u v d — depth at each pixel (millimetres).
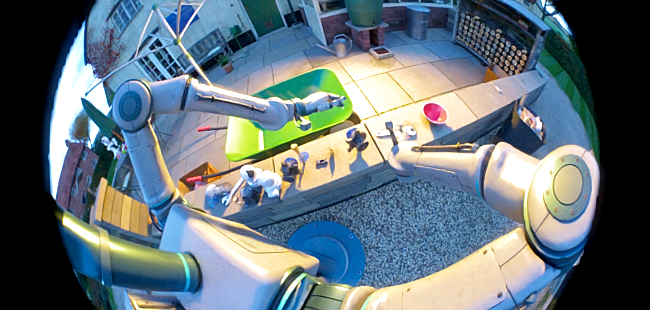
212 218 294
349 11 1739
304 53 2515
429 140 745
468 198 931
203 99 249
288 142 919
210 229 210
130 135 159
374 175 951
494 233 733
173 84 202
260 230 1176
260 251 225
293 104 432
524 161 80
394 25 2344
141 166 190
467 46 1788
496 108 720
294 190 779
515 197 78
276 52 2826
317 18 2036
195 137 2146
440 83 1618
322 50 2446
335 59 2217
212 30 2879
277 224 1176
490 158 121
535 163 66
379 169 890
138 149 179
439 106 757
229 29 2871
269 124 402
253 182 787
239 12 2797
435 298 81
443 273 96
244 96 334
